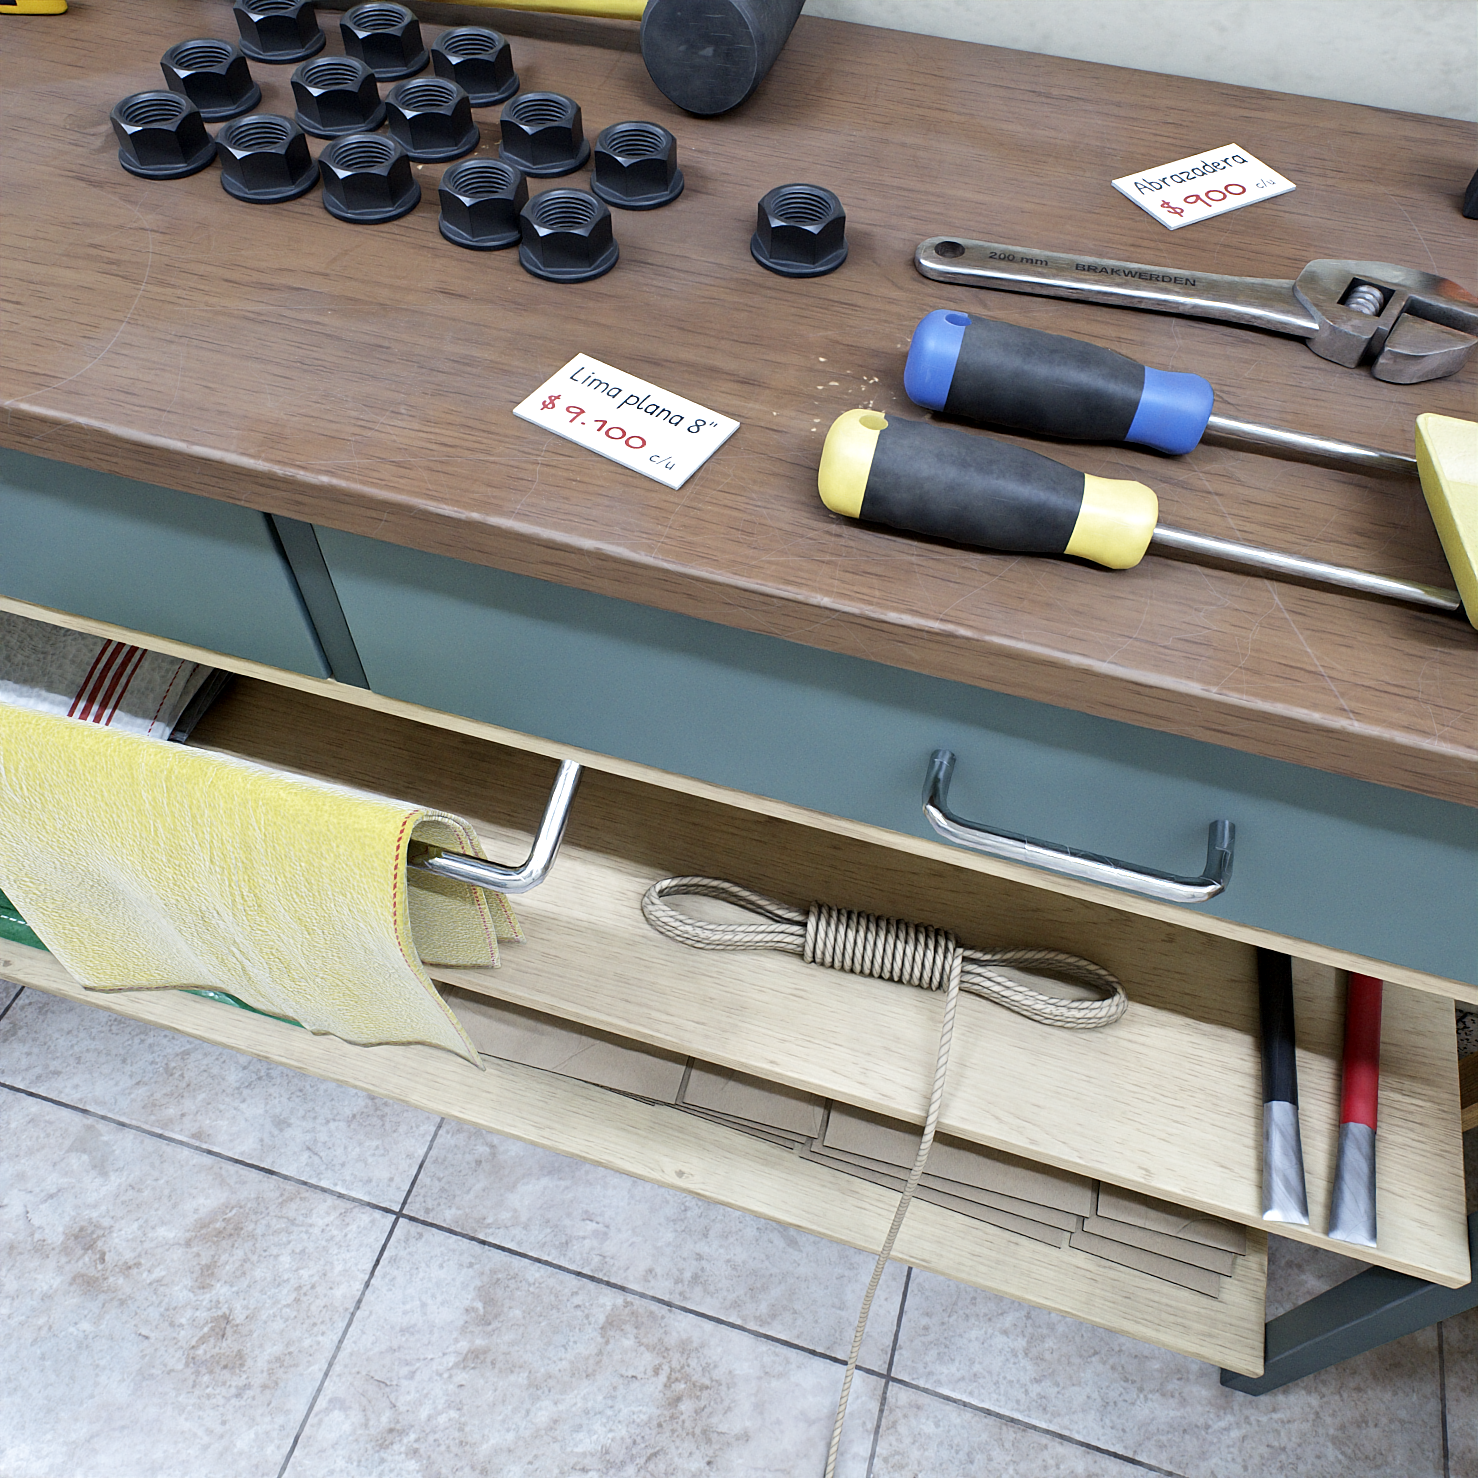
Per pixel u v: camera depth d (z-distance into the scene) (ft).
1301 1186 2.205
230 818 1.708
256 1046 3.369
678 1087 3.299
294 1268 3.342
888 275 1.553
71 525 1.608
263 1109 3.596
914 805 1.548
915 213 1.640
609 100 1.793
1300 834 1.372
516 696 1.618
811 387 1.416
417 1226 3.414
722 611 1.275
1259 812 1.363
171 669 2.688
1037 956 2.403
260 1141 3.541
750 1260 3.386
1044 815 1.484
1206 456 1.364
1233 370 1.457
